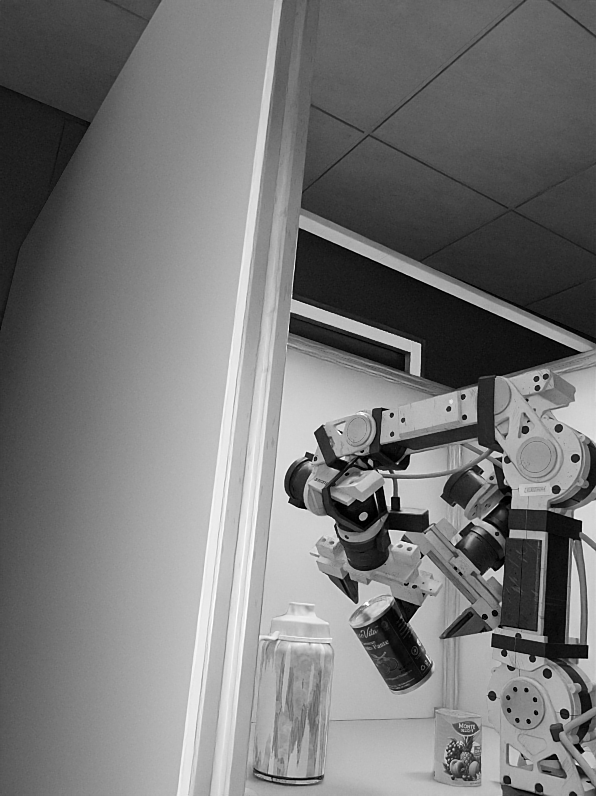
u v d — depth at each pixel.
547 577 0.630
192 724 0.310
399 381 1.850
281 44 0.433
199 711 0.315
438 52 1.675
